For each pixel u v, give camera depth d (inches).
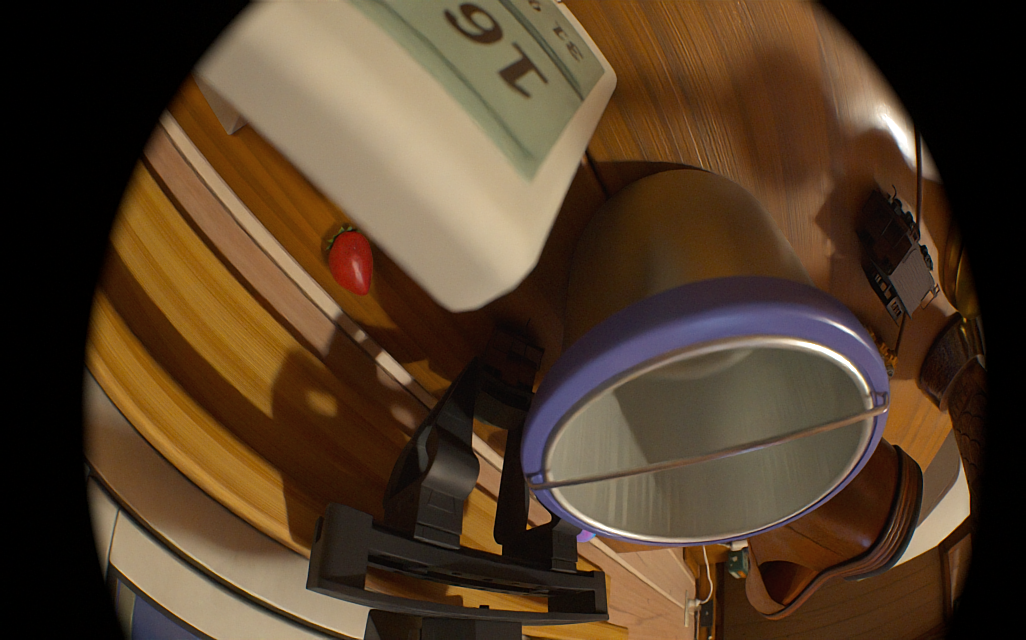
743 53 2.15
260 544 6.50
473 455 5.07
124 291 2.10
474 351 7.35
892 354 4.08
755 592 10.35
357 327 8.02
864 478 4.38
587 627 12.01
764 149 3.05
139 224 2.16
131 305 2.32
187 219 3.61
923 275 2.16
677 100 2.99
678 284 2.50
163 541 4.13
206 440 3.27
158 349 3.02
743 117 2.84
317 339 6.92
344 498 6.46
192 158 3.37
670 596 31.98
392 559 4.03
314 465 5.98
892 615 38.46
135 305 2.42
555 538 6.06
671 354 2.15
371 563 4.45
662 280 2.63
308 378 6.15
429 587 6.57
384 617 6.93
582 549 16.45
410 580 6.21
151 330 2.85
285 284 6.20
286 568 7.02
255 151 3.59
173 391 2.78
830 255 3.76
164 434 2.58
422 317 6.75
